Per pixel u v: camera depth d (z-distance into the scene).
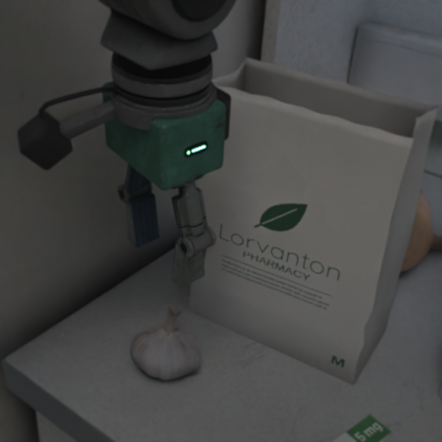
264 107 0.514
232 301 0.618
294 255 0.552
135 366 0.586
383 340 0.637
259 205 0.547
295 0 0.730
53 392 0.555
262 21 0.763
